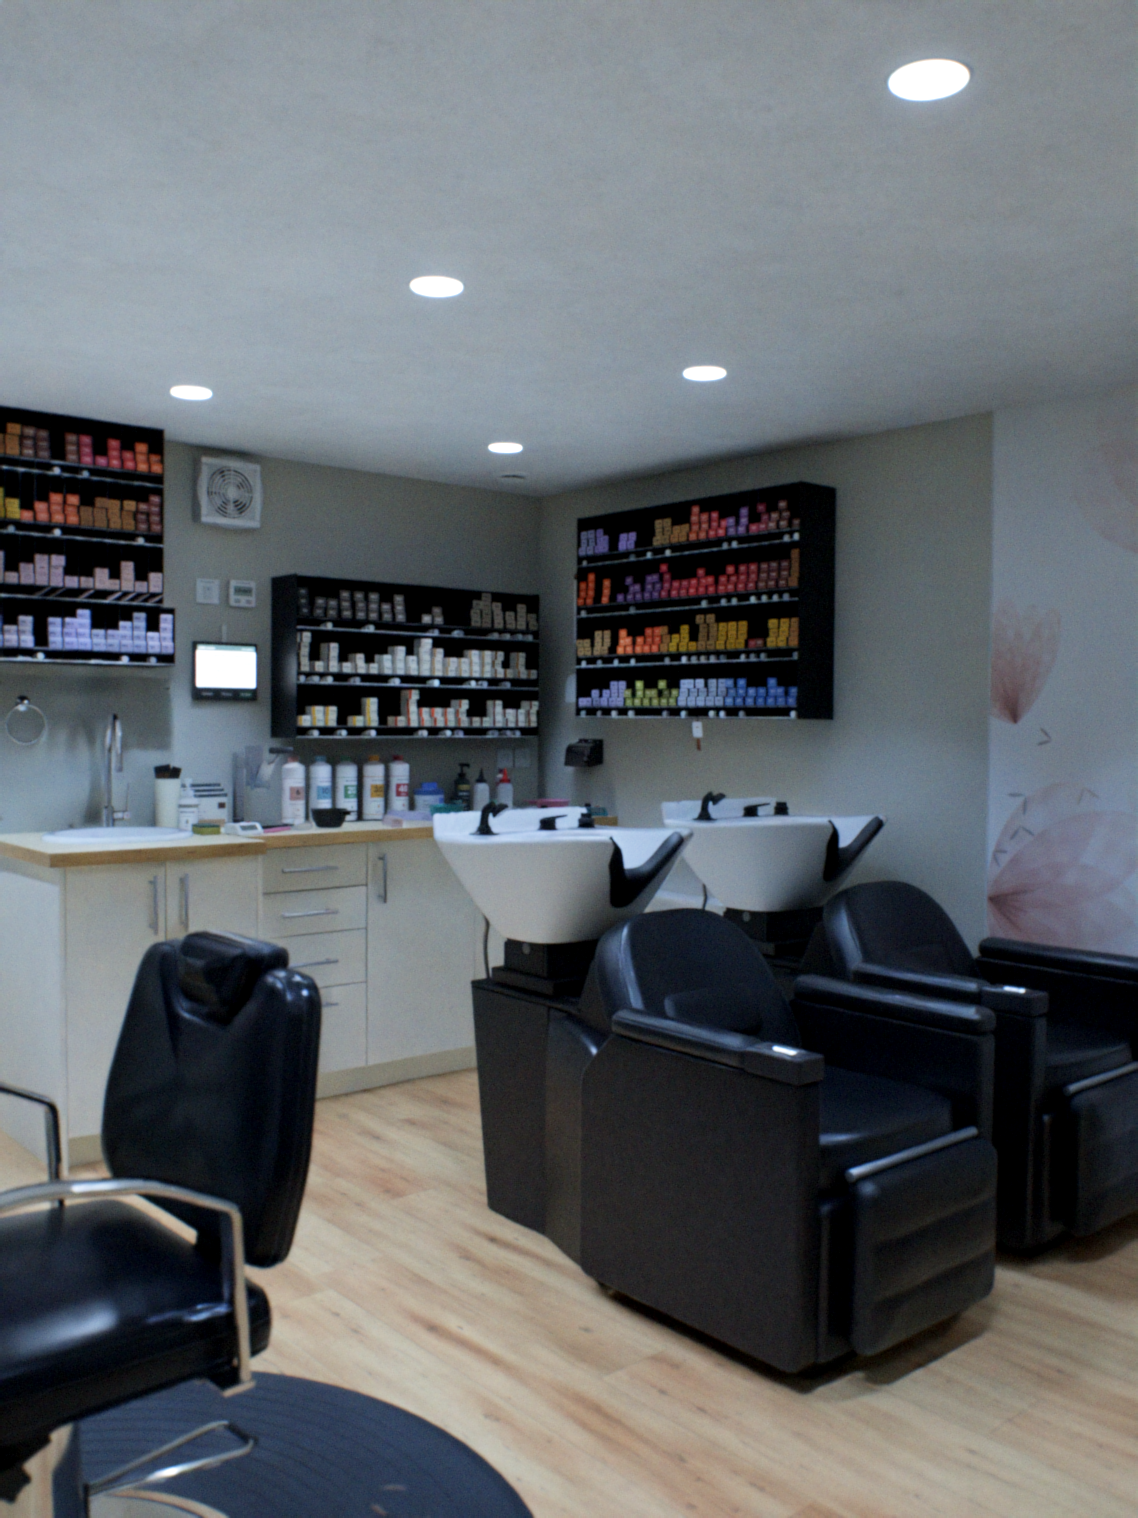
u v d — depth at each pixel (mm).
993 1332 2706
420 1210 3376
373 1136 3975
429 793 4928
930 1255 2522
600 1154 2818
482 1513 2053
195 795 4379
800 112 1964
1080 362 3310
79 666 4209
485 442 4368
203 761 4498
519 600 5210
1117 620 3558
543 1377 2513
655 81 1873
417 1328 2713
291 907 4208
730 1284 2534
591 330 3097
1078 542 3641
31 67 1832
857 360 3328
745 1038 2532
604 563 4849
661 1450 2259
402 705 4848
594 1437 2299
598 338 3162
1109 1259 3079
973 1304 2840
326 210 2367
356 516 4866
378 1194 3487
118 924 3668
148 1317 1651
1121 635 3550
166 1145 1931
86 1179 1527
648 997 2900
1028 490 3755
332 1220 3300
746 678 4352
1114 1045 3241
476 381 3577
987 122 1985
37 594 3934
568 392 3690
